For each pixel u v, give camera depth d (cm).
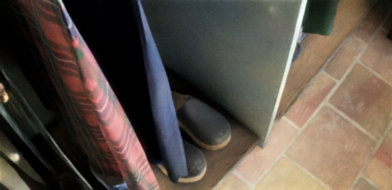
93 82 46.1
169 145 75.2
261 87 99.1
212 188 109.8
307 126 126.8
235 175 118.4
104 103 49.6
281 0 72.8
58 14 43.8
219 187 116.3
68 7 66.3
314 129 126.1
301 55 135.6
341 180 115.5
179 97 121.6
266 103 102.4
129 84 67.6
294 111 130.1
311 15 103.5
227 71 106.5
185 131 119.4
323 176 116.6
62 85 64.1
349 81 136.5
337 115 128.7
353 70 139.3
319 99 132.5
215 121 112.6
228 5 86.4
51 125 122.3
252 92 104.1
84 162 114.9
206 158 115.0
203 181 111.0
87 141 83.0
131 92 69.7
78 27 69.9
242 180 117.4
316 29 105.9
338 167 118.0
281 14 75.5
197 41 107.7
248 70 98.4
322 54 135.7
